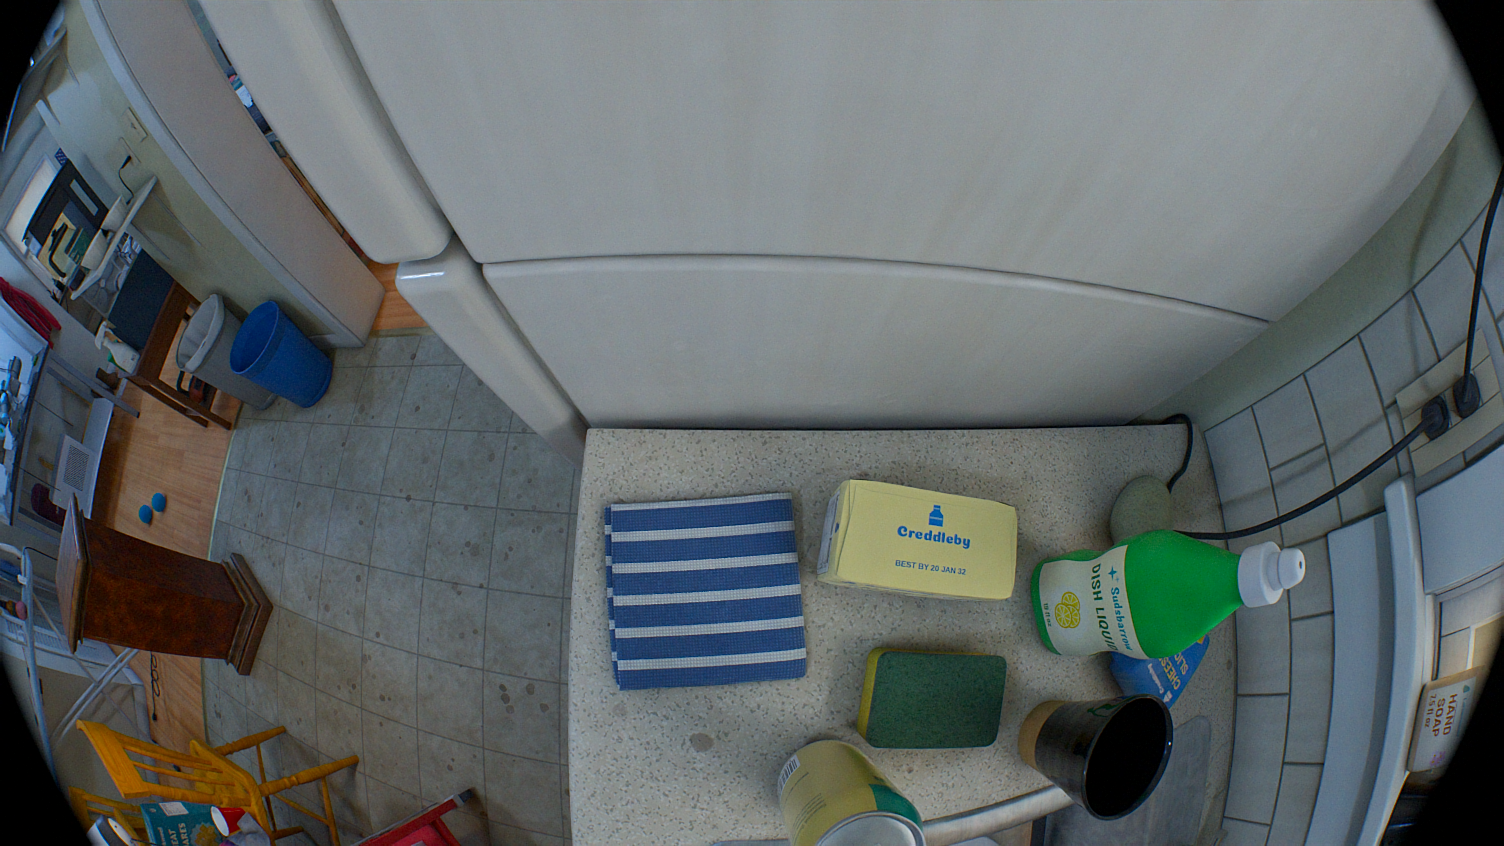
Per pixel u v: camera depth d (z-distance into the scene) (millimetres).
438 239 177
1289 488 236
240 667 804
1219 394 339
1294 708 158
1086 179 138
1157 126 108
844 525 264
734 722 266
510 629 1054
